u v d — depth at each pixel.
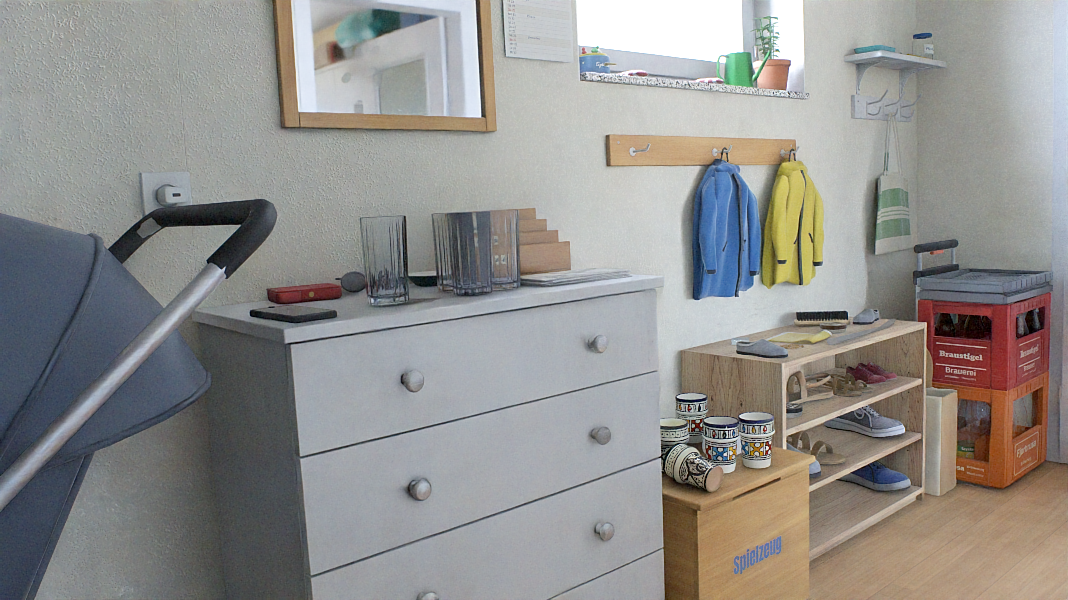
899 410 2.693
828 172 2.824
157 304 1.085
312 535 1.226
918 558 2.254
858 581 2.142
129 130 1.402
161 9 1.423
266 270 1.574
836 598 2.059
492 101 1.867
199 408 1.506
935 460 2.694
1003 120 2.979
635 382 1.661
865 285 3.029
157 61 1.424
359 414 1.266
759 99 2.548
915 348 2.631
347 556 1.266
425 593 1.359
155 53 1.421
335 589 1.255
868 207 3.013
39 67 1.307
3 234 0.931
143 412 0.973
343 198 1.669
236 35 1.510
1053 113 2.844
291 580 1.282
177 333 1.100
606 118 2.130
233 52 1.509
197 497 1.511
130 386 0.963
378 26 1.683
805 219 2.593
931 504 2.634
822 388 2.477
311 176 1.622
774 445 2.138
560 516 1.549
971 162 3.082
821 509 2.525
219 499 1.502
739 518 1.822
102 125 1.374
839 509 2.517
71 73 1.338
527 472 1.491
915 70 3.071
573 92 2.052
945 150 3.151
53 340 0.902
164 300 1.456
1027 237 2.962
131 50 1.396
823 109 2.784
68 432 0.852
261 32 1.540
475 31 1.838
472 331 1.395
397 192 1.748
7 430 0.864
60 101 1.330
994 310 2.654
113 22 1.374
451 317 1.352
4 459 0.863
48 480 0.908
